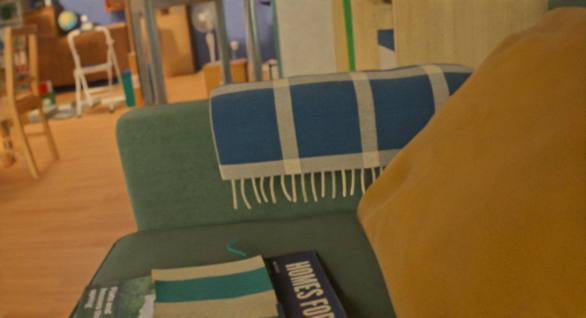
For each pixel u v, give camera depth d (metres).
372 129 0.597
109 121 3.471
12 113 2.122
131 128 0.622
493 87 0.422
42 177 2.265
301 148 0.601
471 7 0.713
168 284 0.460
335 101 0.588
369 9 1.130
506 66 0.423
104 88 3.908
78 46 5.344
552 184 0.267
